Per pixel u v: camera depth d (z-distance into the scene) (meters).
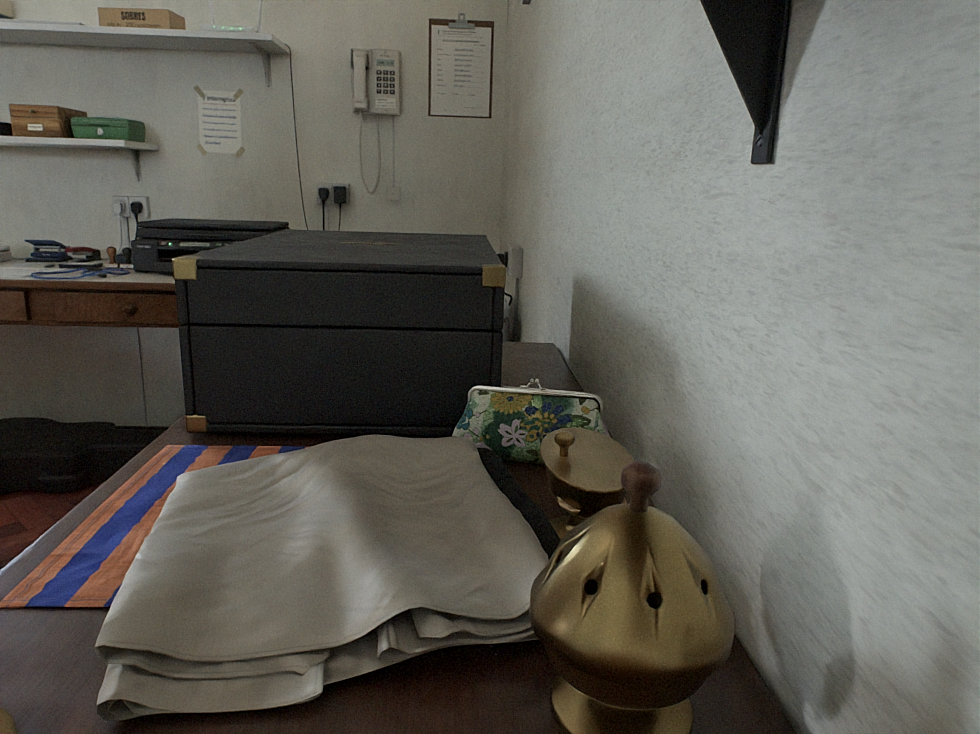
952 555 0.237
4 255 2.404
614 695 0.295
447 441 0.582
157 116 2.515
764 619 0.377
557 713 0.330
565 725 0.323
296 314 0.651
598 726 0.318
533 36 1.599
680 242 0.530
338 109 2.539
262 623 0.368
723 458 0.438
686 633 0.288
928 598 0.249
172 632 0.349
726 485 0.433
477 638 0.367
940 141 0.247
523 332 1.707
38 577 0.432
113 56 2.460
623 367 0.700
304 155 2.572
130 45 2.412
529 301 1.583
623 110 0.719
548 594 0.313
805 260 0.340
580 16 0.984
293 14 2.454
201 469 0.547
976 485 0.227
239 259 0.643
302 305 0.649
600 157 0.830
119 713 0.320
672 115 0.555
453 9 2.475
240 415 0.672
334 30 2.473
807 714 0.331
